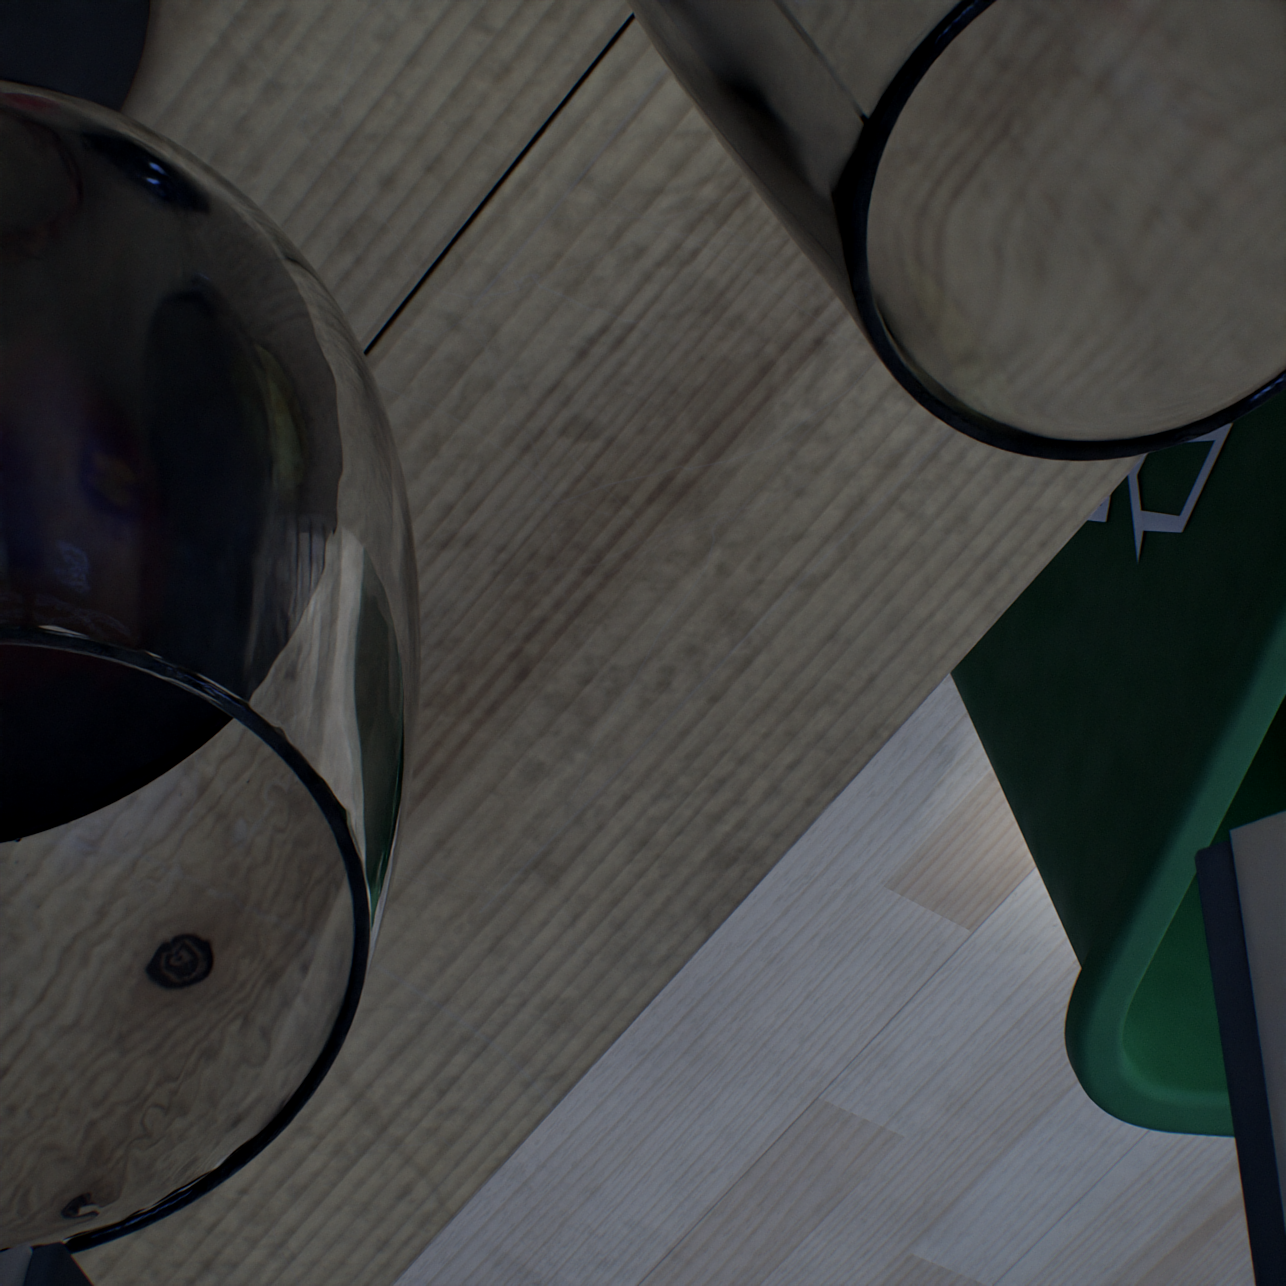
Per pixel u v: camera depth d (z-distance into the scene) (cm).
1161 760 102.0
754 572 56.6
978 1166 178.9
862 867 164.0
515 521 54.7
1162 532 104.1
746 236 52.7
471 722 56.9
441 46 49.4
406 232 51.1
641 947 60.9
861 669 58.4
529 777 57.9
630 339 53.2
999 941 169.4
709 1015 167.3
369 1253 63.8
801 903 164.4
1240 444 100.3
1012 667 112.6
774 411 54.7
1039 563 58.0
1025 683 111.5
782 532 56.2
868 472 55.9
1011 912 168.4
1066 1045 103.2
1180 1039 107.1
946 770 161.7
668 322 53.2
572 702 57.2
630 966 61.1
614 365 53.5
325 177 50.2
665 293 52.9
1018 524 57.4
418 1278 173.3
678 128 51.2
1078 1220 183.6
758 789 59.4
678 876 60.1
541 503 54.7
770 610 57.1
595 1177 172.1
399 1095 61.6
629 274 52.5
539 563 55.3
